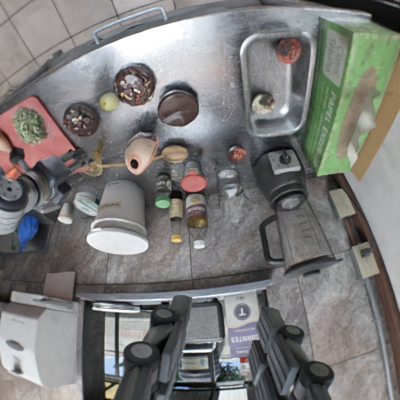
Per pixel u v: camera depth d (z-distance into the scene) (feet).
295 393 0.190
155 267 2.316
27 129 1.285
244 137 1.894
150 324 0.310
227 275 2.119
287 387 0.206
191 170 2.001
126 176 2.223
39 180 0.874
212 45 1.151
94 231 1.809
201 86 1.420
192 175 1.937
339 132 1.363
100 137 1.715
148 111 1.562
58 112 1.406
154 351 0.217
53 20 2.392
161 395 0.218
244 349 1.720
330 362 1.391
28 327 1.449
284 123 1.622
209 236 2.412
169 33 1.056
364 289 1.682
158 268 2.303
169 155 1.994
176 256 2.348
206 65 1.276
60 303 1.841
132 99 1.334
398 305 1.346
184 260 2.303
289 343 0.266
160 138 1.823
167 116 1.470
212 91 1.463
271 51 1.187
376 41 0.734
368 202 1.866
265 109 1.512
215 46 1.158
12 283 2.505
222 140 1.910
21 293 1.789
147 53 1.155
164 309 0.336
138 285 2.224
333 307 1.683
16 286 2.436
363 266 1.691
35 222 2.740
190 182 2.020
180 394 7.170
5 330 1.433
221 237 2.376
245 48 1.009
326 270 1.908
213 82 1.397
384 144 1.453
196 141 1.897
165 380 0.219
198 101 1.532
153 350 0.219
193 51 1.180
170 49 1.152
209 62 1.258
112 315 13.890
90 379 1.747
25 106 1.233
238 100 1.545
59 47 2.881
